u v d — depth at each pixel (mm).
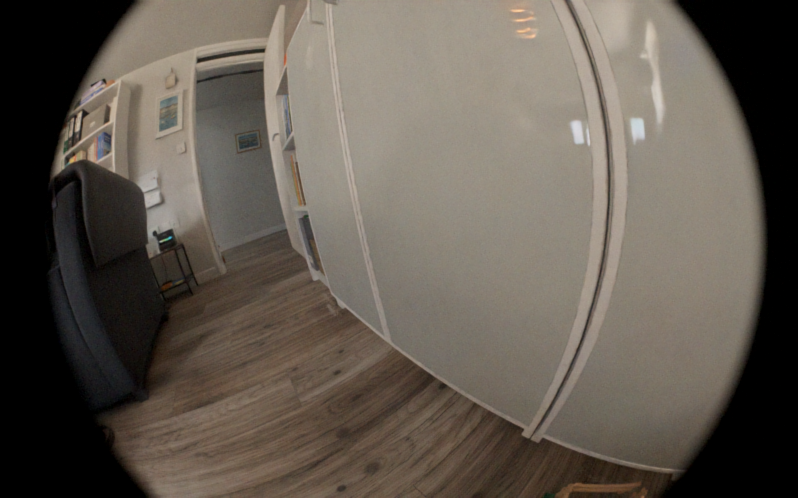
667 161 68
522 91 140
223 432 281
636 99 71
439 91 201
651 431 70
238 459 224
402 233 336
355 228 460
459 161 218
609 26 54
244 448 259
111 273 281
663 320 87
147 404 227
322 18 309
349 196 437
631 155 92
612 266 125
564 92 114
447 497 192
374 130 307
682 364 61
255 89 2215
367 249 441
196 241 1325
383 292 454
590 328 149
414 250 327
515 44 122
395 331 476
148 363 372
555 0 71
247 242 2818
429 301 338
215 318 828
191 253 1299
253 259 1810
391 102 260
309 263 1123
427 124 231
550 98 125
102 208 205
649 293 100
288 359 580
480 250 235
